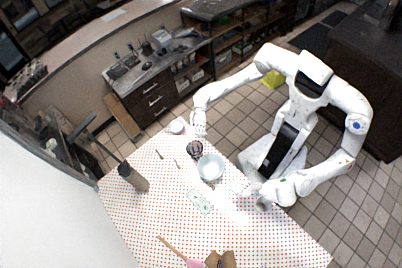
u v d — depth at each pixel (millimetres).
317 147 1843
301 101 712
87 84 1775
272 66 699
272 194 665
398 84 1011
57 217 513
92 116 722
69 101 1727
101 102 2047
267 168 1277
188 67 2126
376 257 1167
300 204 1582
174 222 887
